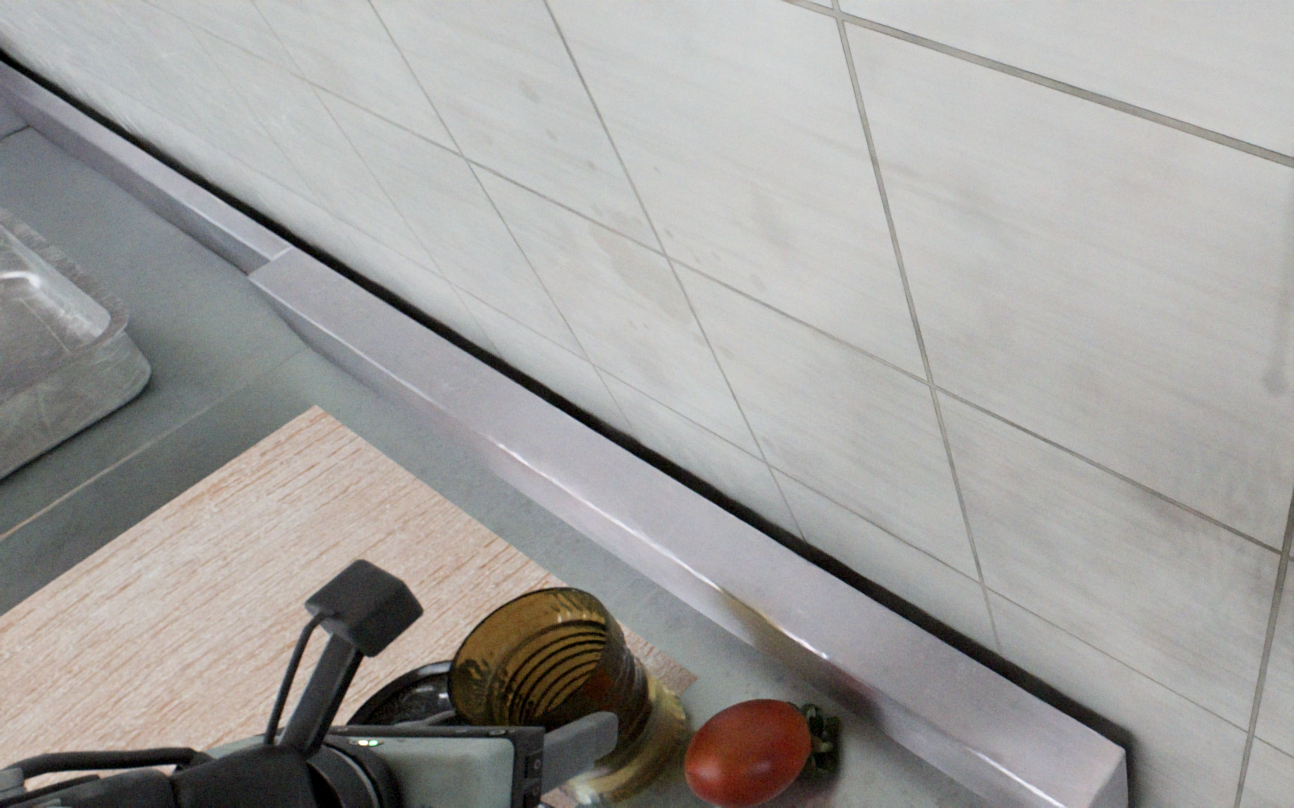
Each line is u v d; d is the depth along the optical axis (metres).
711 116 0.319
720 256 0.385
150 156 0.837
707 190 0.354
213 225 0.780
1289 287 0.234
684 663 0.598
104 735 0.556
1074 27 0.216
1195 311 0.257
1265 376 0.260
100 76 0.792
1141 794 0.563
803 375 0.419
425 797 0.348
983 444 0.373
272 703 0.573
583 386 0.613
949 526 0.445
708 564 0.557
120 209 0.910
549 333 0.577
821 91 0.279
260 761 0.302
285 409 0.736
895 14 0.242
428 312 0.705
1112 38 0.212
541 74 0.363
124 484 0.684
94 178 0.945
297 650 0.317
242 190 0.777
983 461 0.382
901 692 0.505
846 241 0.327
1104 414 0.314
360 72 0.462
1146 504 0.338
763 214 0.344
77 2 0.672
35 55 0.893
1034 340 0.307
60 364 0.679
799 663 0.562
